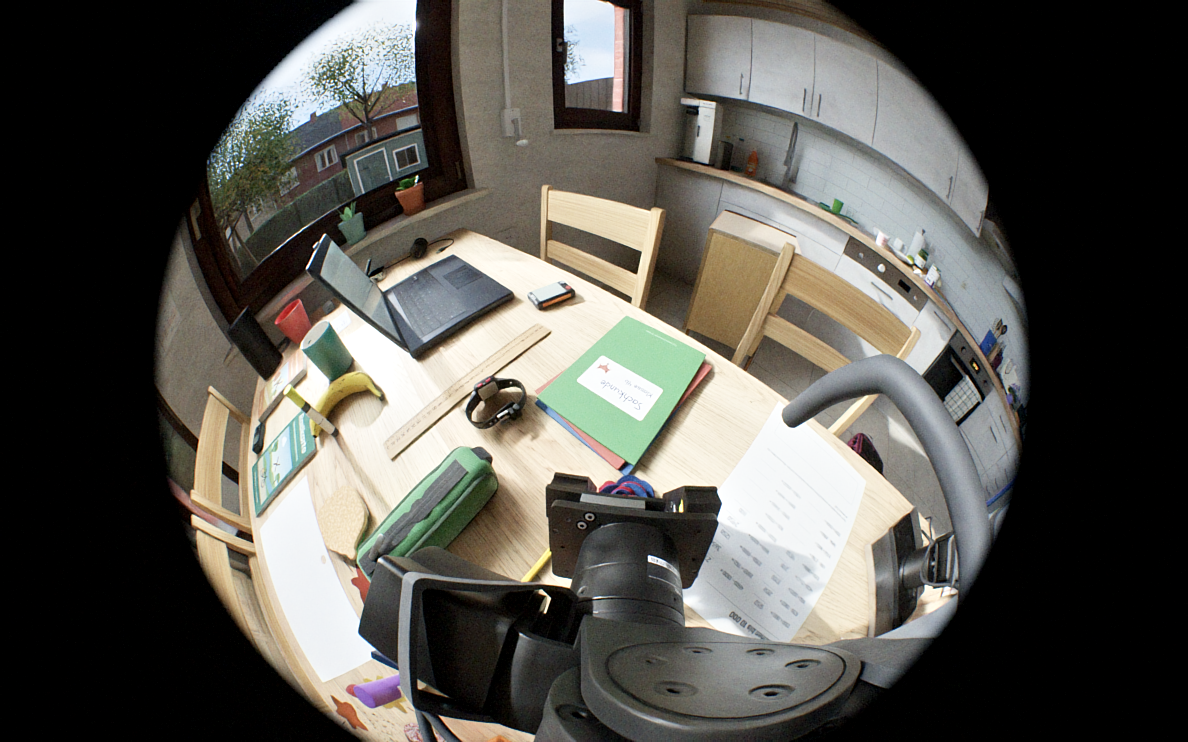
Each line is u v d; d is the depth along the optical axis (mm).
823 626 117
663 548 119
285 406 304
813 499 230
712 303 1101
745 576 188
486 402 334
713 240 904
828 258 985
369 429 297
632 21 517
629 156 1189
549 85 641
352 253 528
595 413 312
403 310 452
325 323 330
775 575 181
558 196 668
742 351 648
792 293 490
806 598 151
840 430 529
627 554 110
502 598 73
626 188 1341
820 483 242
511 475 272
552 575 203
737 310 1047
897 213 682
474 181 764
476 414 322
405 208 612
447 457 232
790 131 937
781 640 125
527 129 744
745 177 1100
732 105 1070
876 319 361
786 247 442
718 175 1144
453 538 209
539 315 451
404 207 609
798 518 219
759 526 222
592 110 894
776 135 1033
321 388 340
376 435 292
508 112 617
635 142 1143
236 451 323
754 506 238
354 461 261
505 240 1015
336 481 237
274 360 357
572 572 149
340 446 272
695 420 317
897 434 957
